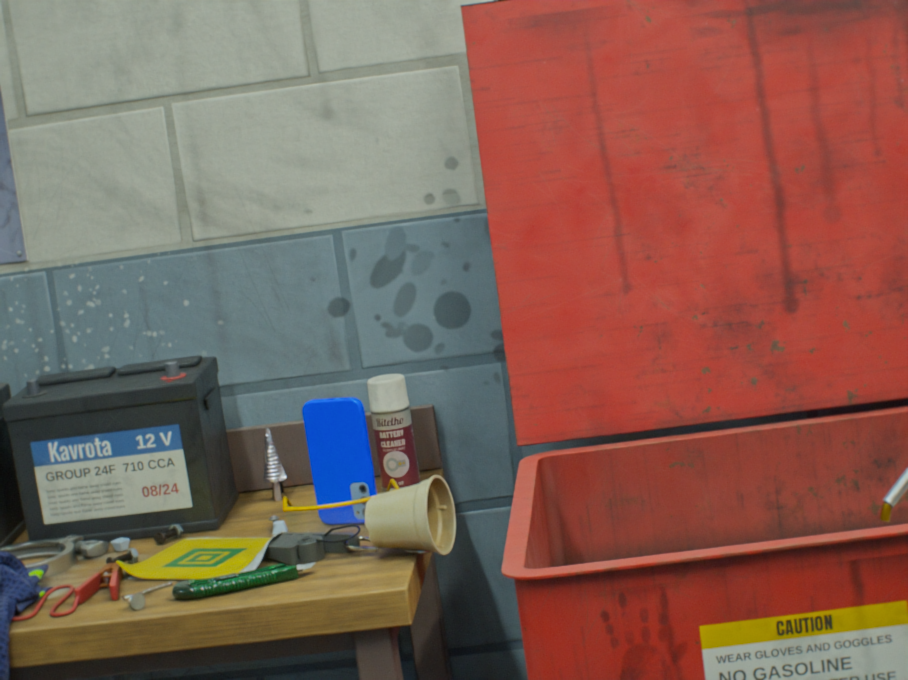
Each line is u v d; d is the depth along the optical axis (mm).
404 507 2611
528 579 2342
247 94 3016
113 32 3012
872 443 2847
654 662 2359
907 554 2320
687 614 2348
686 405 2884
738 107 2863
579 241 2887
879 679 2346
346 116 3012
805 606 2338
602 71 2876
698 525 2882
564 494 2886
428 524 2591
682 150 2871
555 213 2889
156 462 2887
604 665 2364
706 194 2871
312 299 3061
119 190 3052
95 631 2544
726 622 2346
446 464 3089
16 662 2557
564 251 2890
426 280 3045
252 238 3052
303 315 3066
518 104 2887
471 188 3019
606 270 2886
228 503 2985
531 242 2893
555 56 2880
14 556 2665
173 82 3018
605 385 2892
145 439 2883
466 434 3080
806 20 2851
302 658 3153
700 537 2885
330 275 3053
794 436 2853
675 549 2890
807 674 2350
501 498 3094
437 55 2990
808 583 2333
